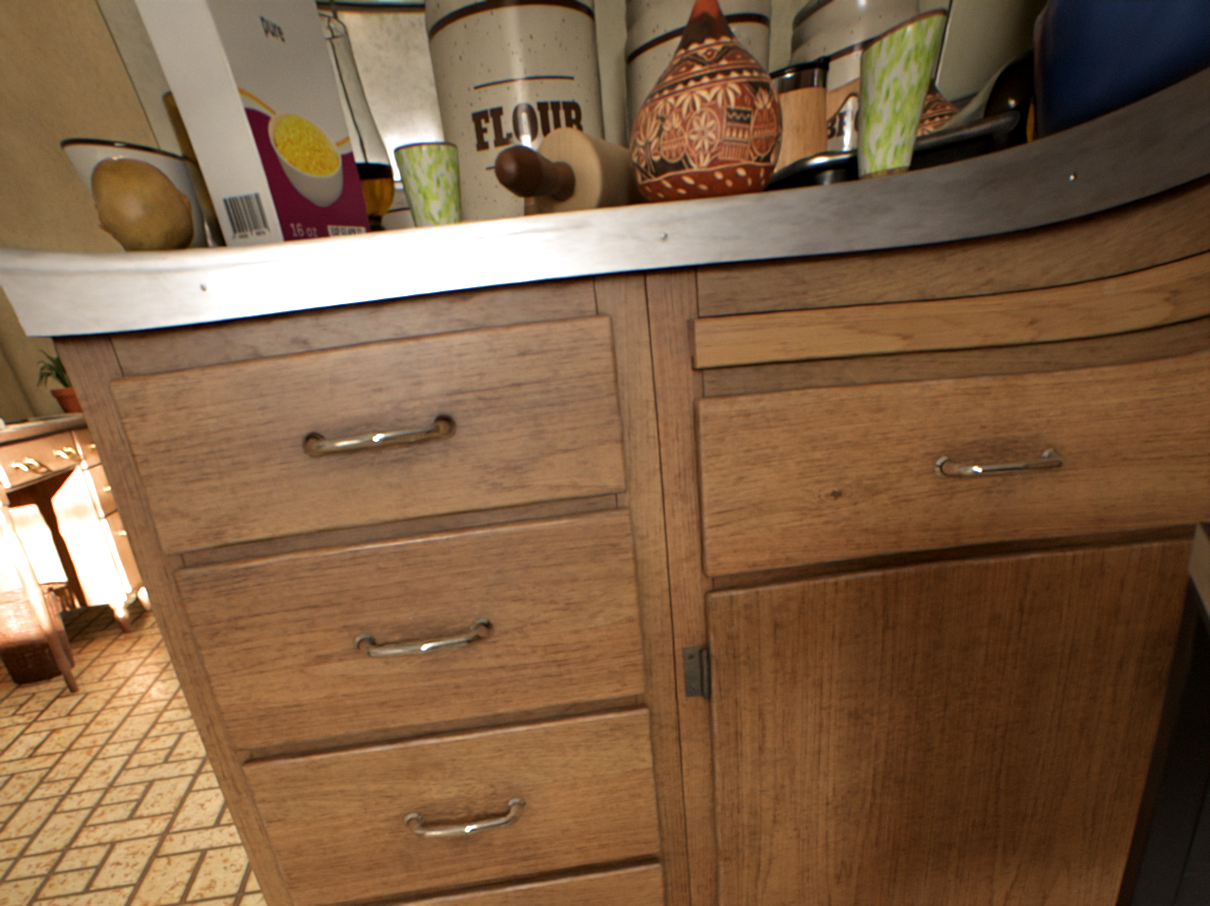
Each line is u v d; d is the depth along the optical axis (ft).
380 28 3.266
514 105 2.893
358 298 2.009
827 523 2.518
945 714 2.910
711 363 2.226
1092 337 2.371
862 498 2.492
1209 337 2.420
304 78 2.007
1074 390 2.393
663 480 2.444
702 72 1.988
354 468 2.272
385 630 2.512
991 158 2.039
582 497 2.397
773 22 3.403
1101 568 2.700
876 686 2.820
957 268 2.236
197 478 2.227
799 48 3.142
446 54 2.913
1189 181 2.239
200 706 2.608
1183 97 2.071
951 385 2.349
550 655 2.617
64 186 11.117
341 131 2.094
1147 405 2.441
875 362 2.341
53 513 9.972
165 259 1.921
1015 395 2.382
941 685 2.850
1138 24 2.141
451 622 2.526
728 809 2.993
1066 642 2.825
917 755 2.981
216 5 1.855
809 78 2.728
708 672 2.719
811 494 2.468
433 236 1.962
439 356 2.156
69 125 10.921
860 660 2.764
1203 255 2.254
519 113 2.901
